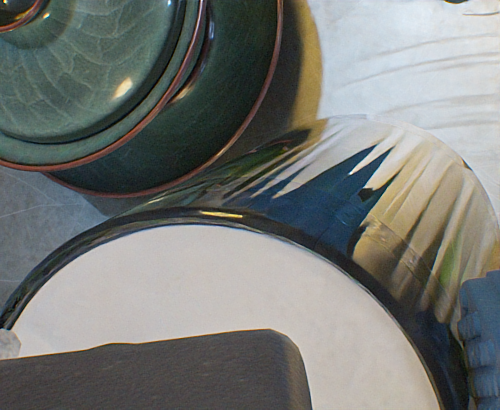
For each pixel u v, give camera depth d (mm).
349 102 362
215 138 362
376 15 361
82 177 378
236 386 67
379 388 137
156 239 142
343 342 137
